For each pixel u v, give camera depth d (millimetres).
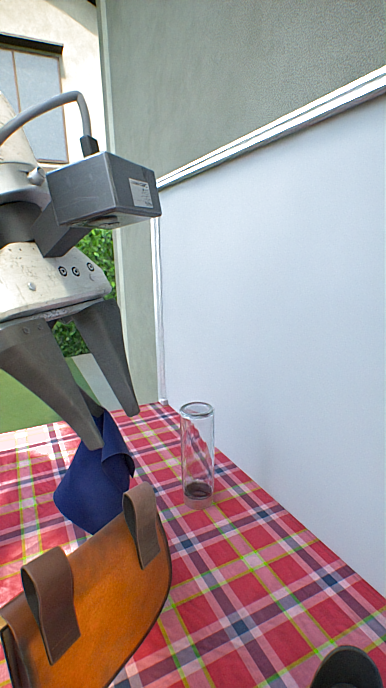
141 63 1311
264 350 692
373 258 462
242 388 779
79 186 216
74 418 262
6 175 247
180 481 793
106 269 4375
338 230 504
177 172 874
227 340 808
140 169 243
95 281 312
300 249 573
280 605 510
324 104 479
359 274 484
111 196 211
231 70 844
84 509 526
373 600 514
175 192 941
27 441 981
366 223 465
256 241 670
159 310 1131
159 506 716
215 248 802
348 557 569
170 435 993
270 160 608
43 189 267
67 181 218
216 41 882
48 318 272
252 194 662
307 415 610
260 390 721
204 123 980
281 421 674
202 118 985
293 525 658
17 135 263
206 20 908
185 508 709
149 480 799
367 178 455
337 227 505
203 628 482
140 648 460
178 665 440
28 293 241
